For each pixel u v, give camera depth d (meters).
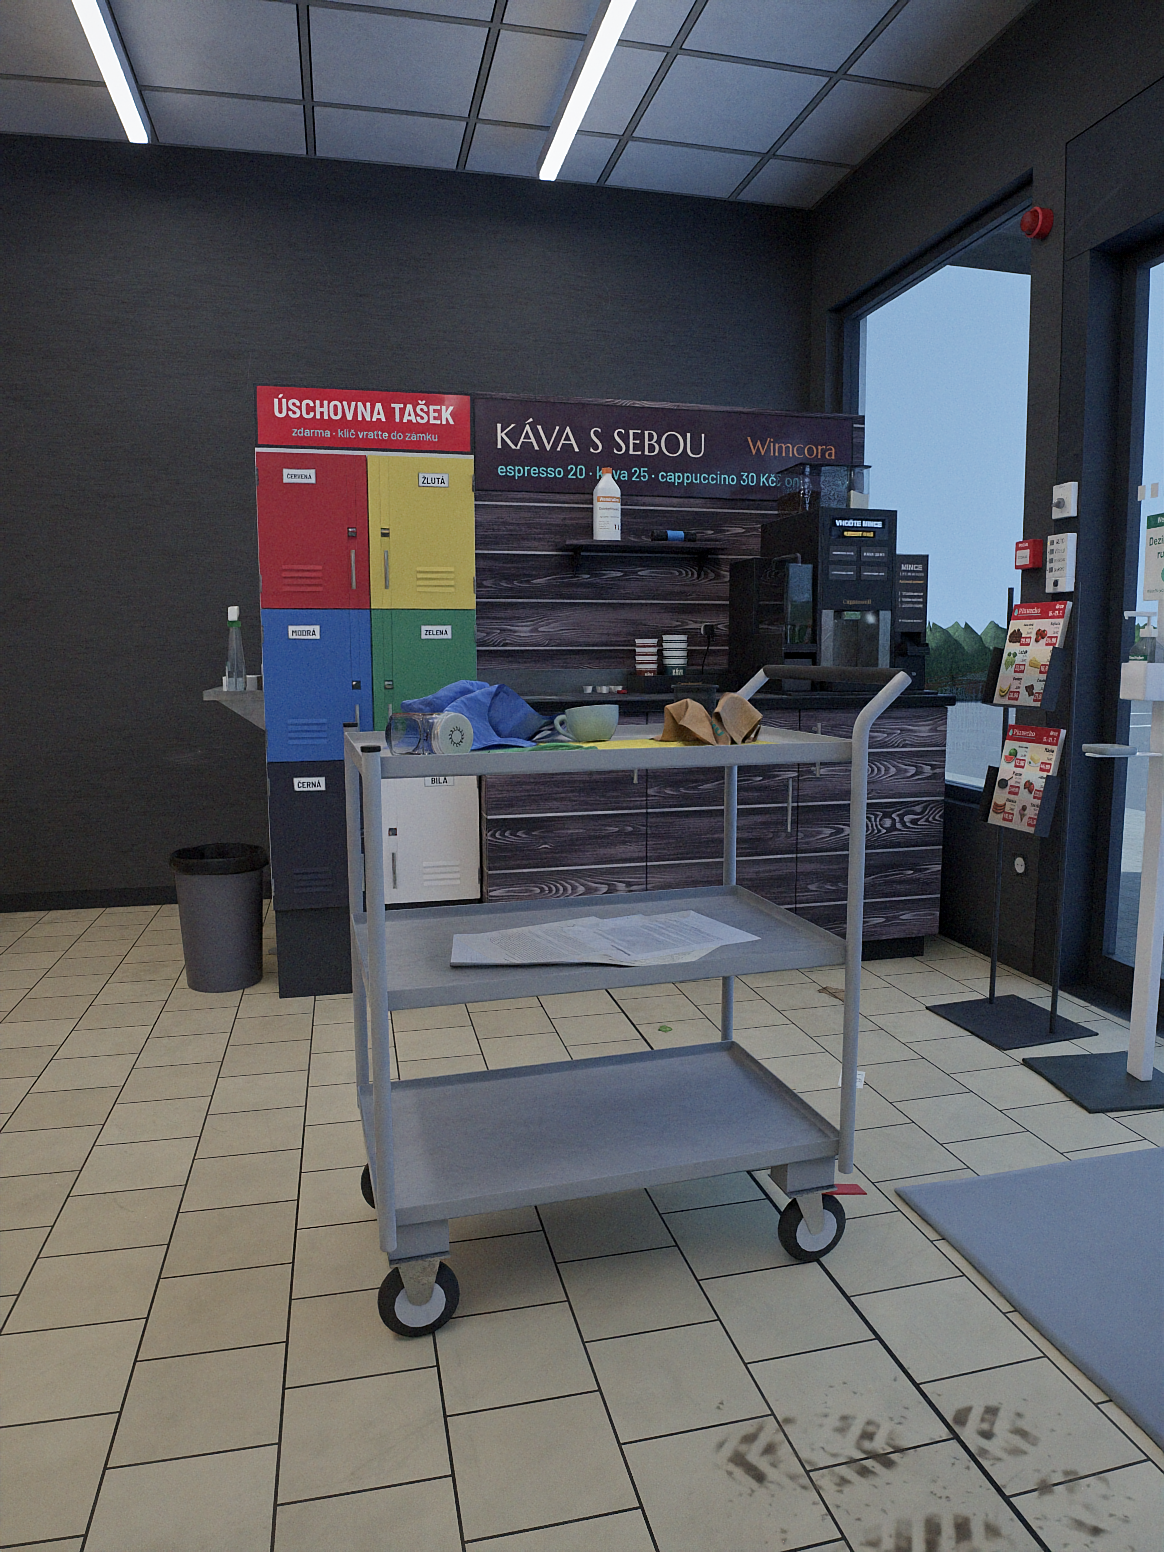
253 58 3.252
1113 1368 1.403
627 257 4.286
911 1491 1.209
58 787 4.000
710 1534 1.152
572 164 4.031
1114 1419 1.317
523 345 4.228
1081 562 2.917
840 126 3.719
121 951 3.489
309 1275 1.658
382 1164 1.395
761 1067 1.944
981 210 3.342
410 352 4.124
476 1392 1.389
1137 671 2.245
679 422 3.526
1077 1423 1.312
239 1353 1.464
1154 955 2.324
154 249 3.850
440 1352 1.472
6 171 3.694
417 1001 1.408
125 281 3.840
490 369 4.208
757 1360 1.452
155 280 3.865
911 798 3.254
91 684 3.985
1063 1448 1.270
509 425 3.389
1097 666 2.972
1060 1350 1.451
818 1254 1.688
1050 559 2.980
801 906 3.206
